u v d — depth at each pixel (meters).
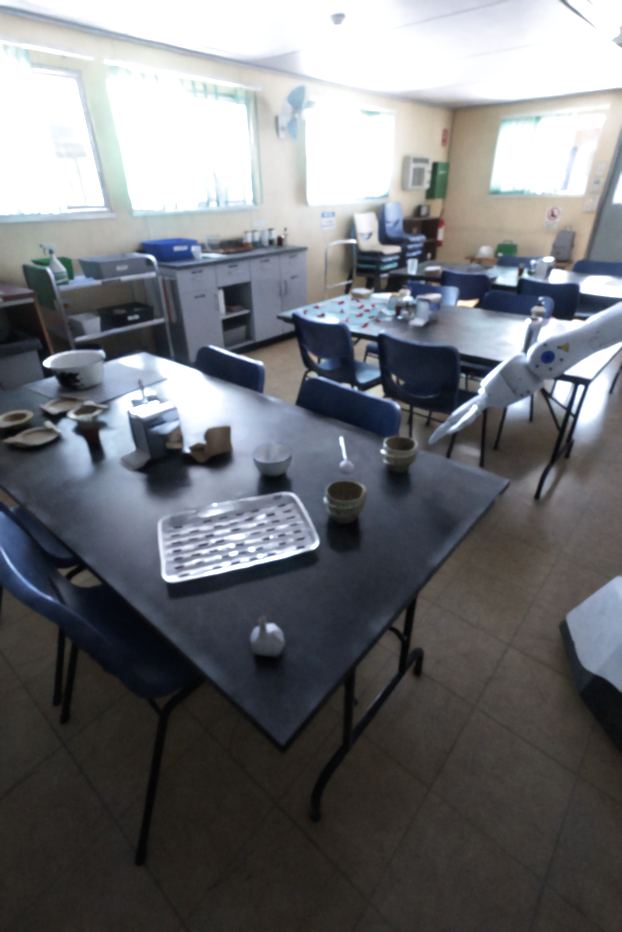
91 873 1.123
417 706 1.460
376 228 5.939
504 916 1.050
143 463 1.322
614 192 5.986
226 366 1.976
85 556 0.999
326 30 3.226
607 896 1.078
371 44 3.563
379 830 1.185
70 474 1.286
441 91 5.437
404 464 1.240
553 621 1.737
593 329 0.997
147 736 1.393
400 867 1.123
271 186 4.701
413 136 6.206
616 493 2.442
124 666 0.906
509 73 4.619
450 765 1.314
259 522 1.091
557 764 1.315
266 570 0.955
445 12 2.934
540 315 2.362
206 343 4.089
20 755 1.354
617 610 1.357
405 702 1.472
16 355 2.923
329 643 0.801
